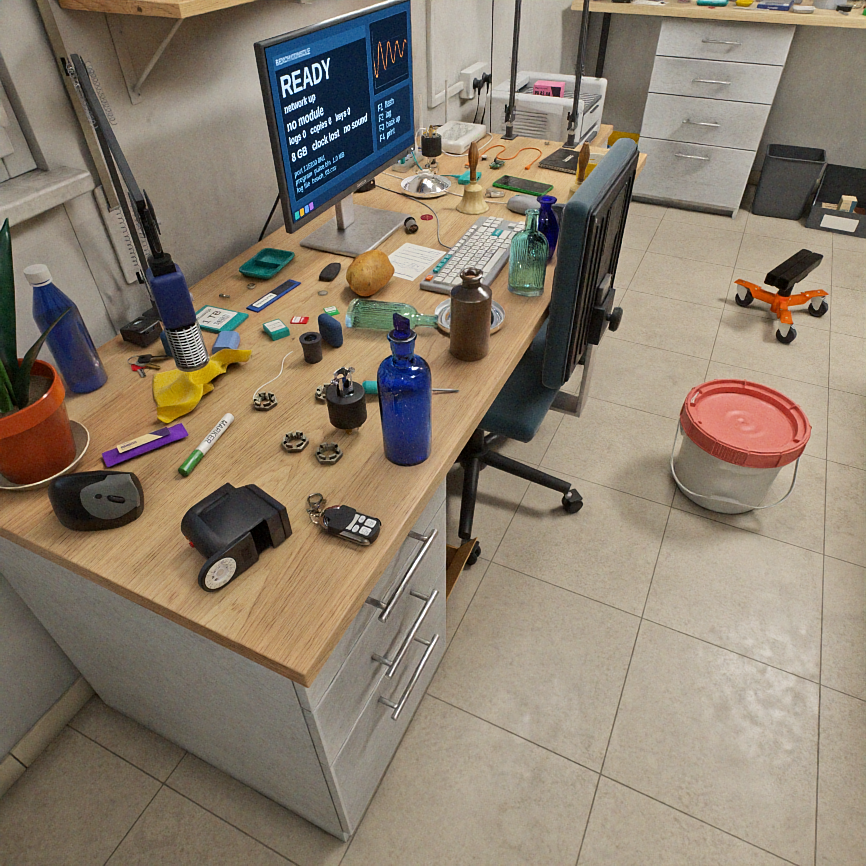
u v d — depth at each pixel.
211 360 1.056
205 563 0.728
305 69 1.138
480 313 1.044
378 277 1.244
